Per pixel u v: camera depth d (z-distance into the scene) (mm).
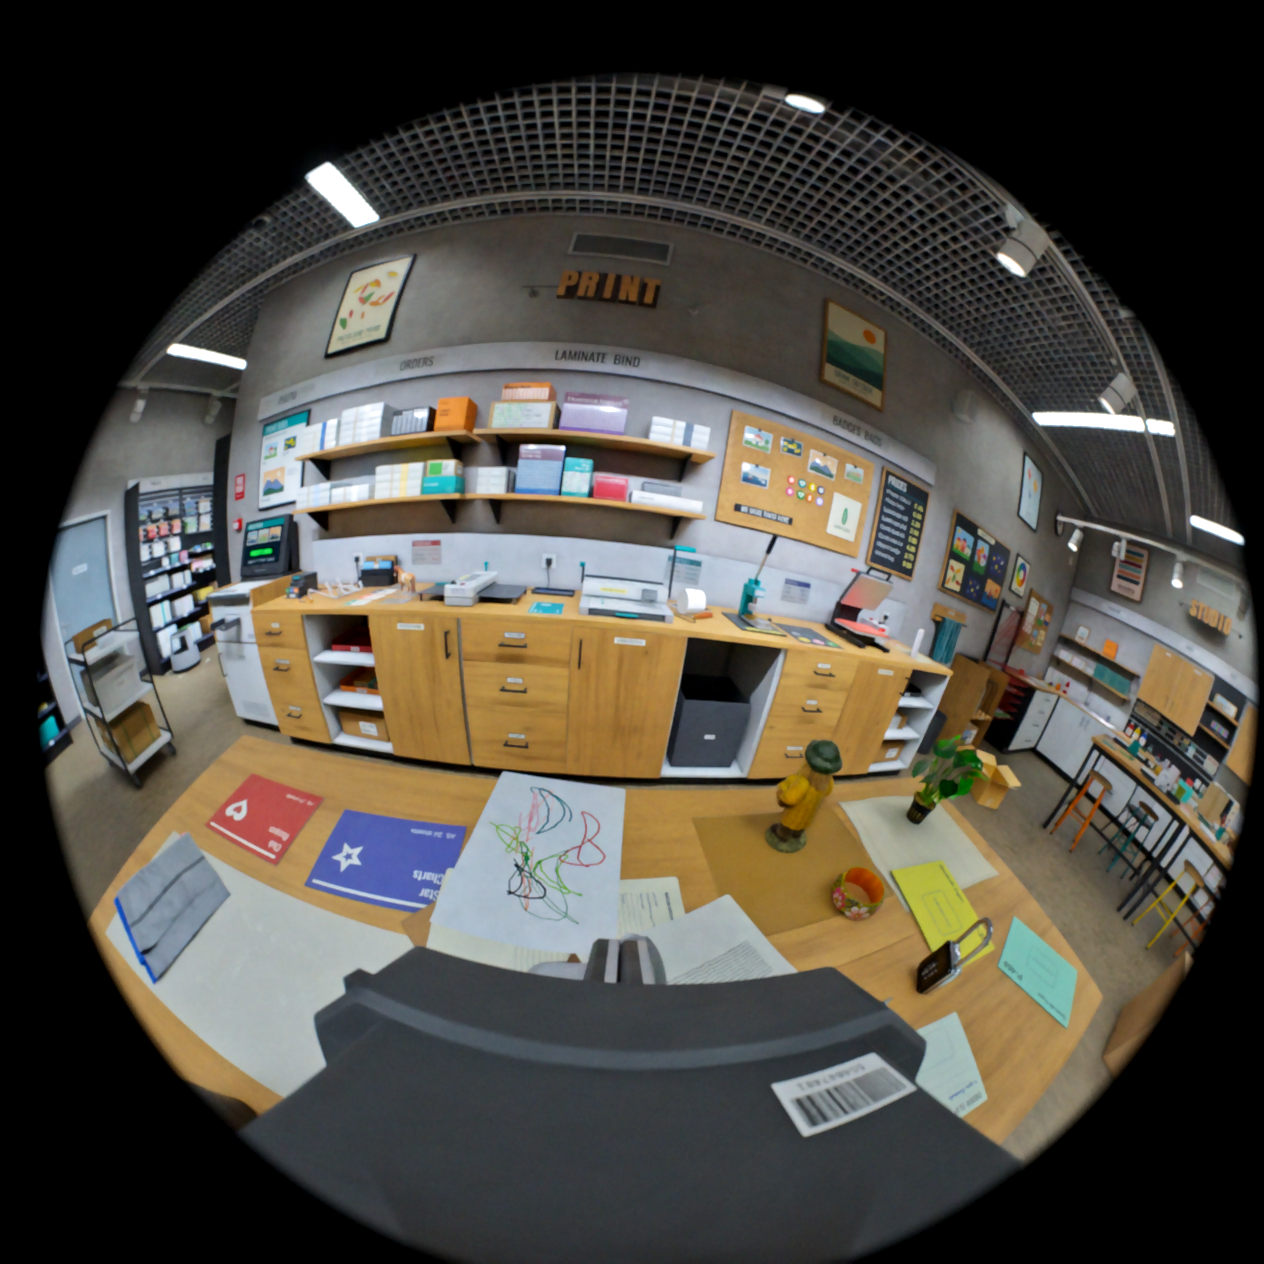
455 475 1478
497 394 1446
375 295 876
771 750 1877
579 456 1687
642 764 1803
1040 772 2450
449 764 1751
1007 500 1957
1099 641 2115
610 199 729
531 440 1552
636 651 1535
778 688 1708
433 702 1511
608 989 51
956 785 440
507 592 1579
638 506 1632
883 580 1806
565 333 1327
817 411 1633
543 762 1727
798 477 1832
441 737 1596
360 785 444
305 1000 147
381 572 1662
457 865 372
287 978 154
